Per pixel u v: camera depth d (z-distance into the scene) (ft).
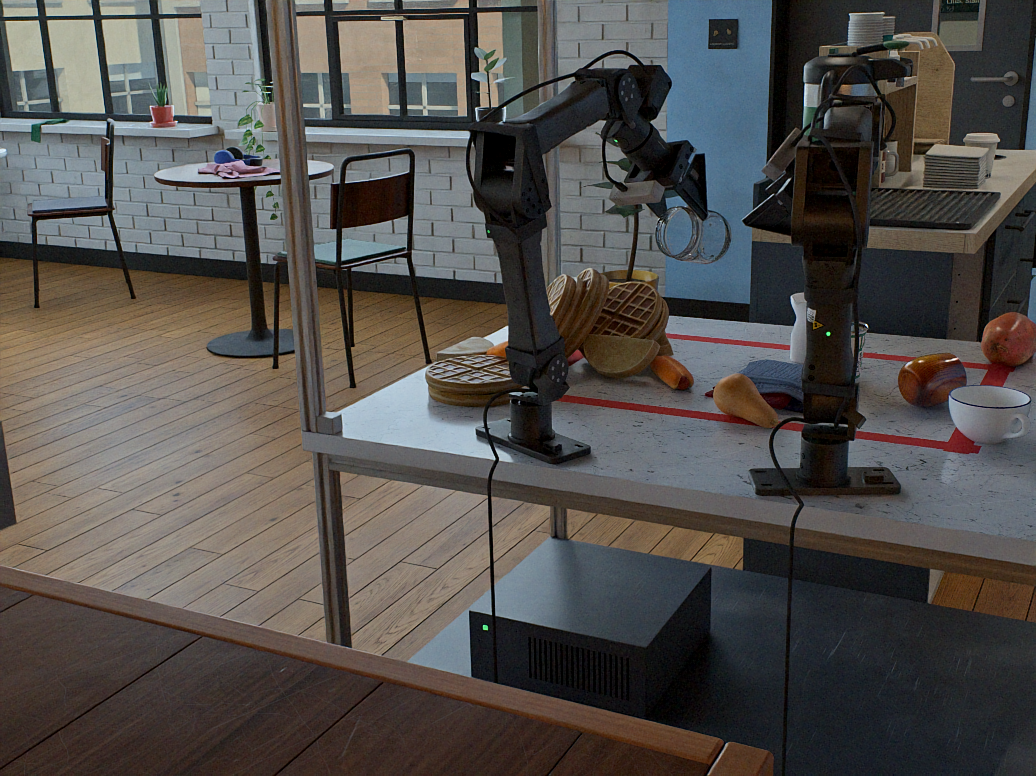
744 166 17.466
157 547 11.141
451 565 10.613
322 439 6.363
